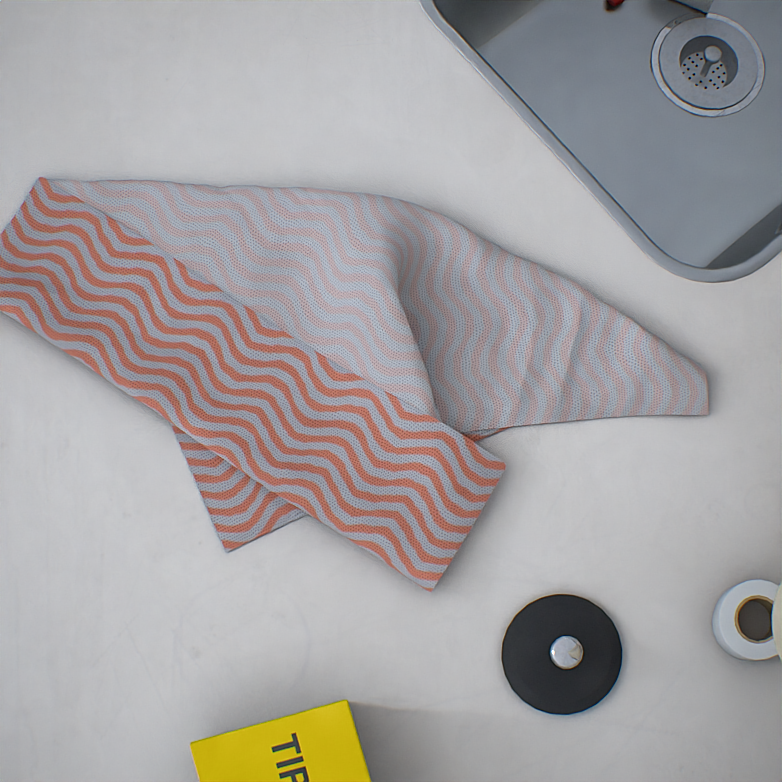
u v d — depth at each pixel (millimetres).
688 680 871
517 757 861
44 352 916
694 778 858
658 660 874
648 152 1111
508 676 867
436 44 963
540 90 1121
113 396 910
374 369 897
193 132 949
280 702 869
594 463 901
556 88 1122
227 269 921
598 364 910
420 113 952
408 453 886
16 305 910
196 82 957
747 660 868
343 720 802
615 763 860
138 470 900
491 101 954
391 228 908
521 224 935
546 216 936
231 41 964
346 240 908
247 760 797
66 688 870
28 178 942
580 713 867
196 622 879
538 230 934
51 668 873
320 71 959
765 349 917
